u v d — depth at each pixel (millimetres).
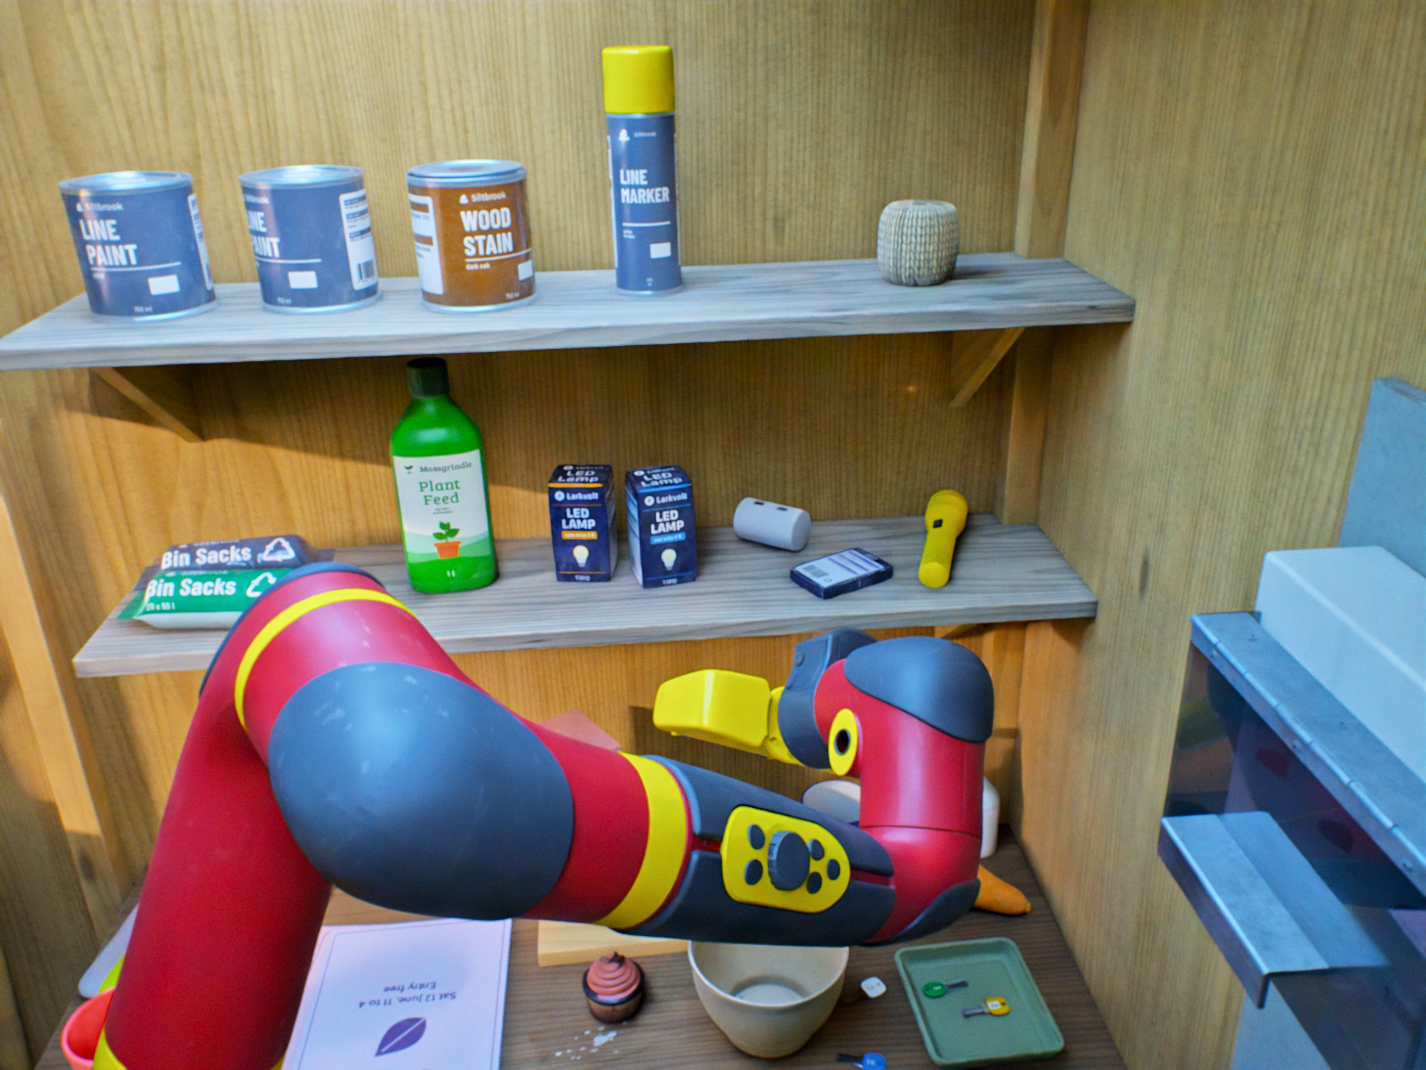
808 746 924
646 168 1088
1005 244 1273
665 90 1071
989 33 1186
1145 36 1030
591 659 1445
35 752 1442
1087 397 1198
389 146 1189
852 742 849
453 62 1162
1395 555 706
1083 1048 1219
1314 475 809
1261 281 863
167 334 1047
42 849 1499
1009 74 1203
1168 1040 1096
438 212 1056
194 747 657
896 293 1120
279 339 1030
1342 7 755
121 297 1072
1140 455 1080
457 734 530
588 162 1208
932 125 1218
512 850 534
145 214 1052
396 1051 1233
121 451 1297
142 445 1296
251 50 1145
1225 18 896
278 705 575
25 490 1307
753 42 1174
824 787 1500
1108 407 1147
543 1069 1212
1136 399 1083
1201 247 948
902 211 1121
